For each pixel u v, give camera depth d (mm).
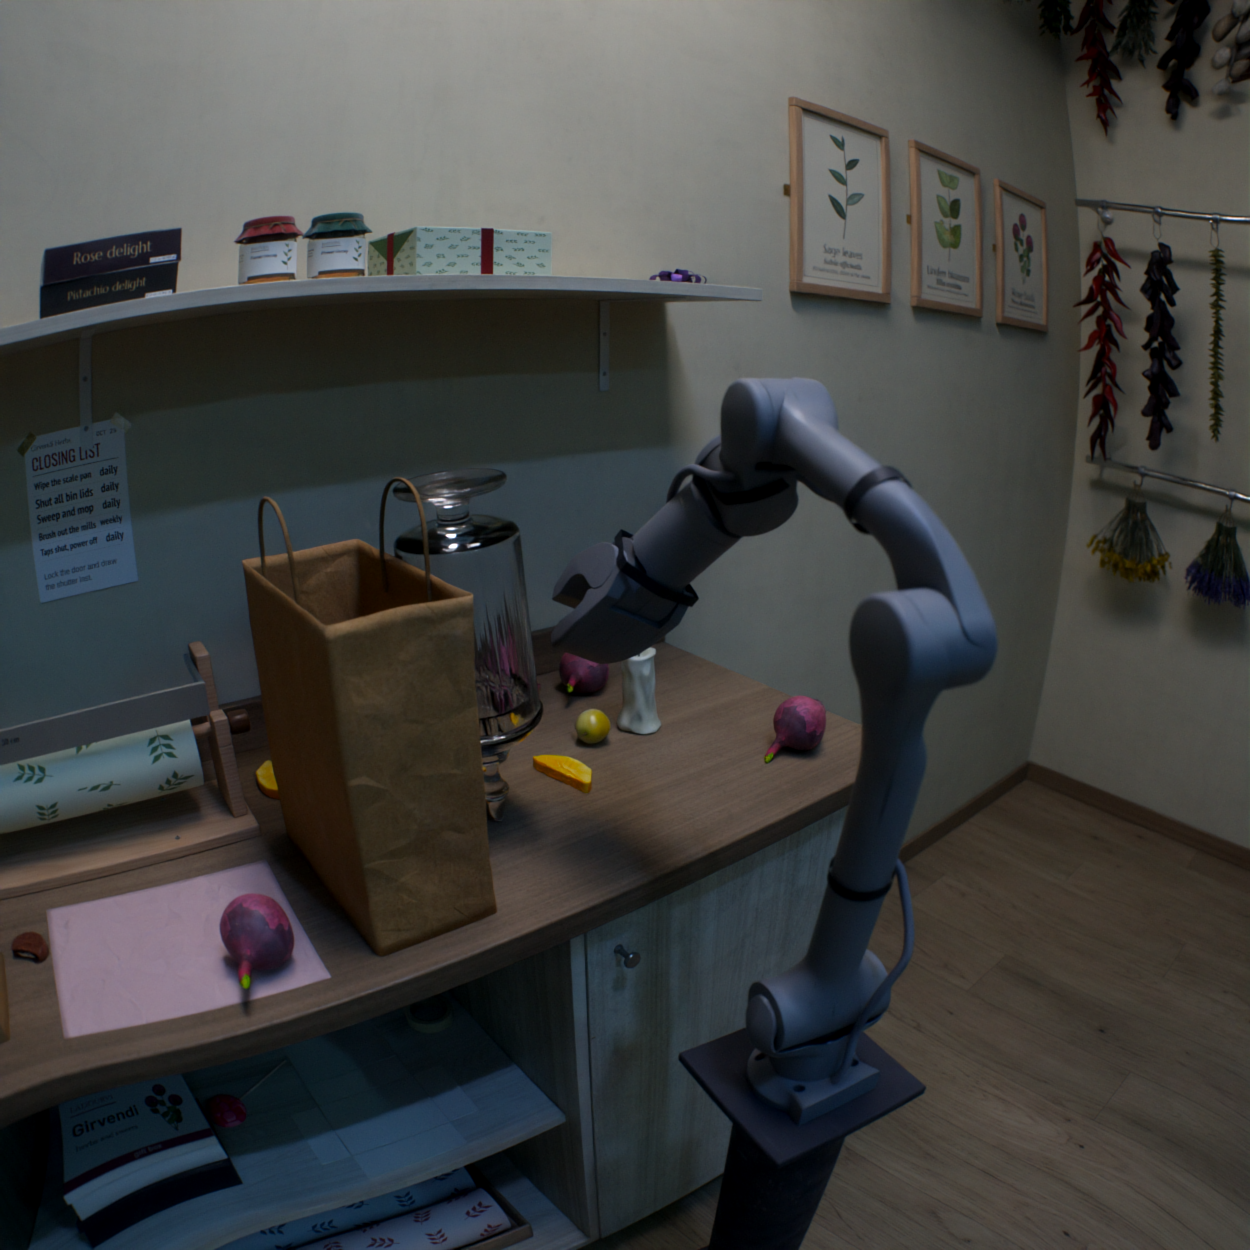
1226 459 2014
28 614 859
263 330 972
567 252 1210
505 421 1232
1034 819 2558
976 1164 1291
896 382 1774
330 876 788
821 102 1428
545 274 1004
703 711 1247
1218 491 1982
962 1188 1234
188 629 1016
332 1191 798
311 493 1079
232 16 768
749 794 1021
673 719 1221
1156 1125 1260
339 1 846
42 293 634
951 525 2056
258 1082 962
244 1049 605
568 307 1240
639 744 1146
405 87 966
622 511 1410
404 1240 957
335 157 948
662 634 803
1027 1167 1247
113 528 914
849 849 580
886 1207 1223
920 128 1625
